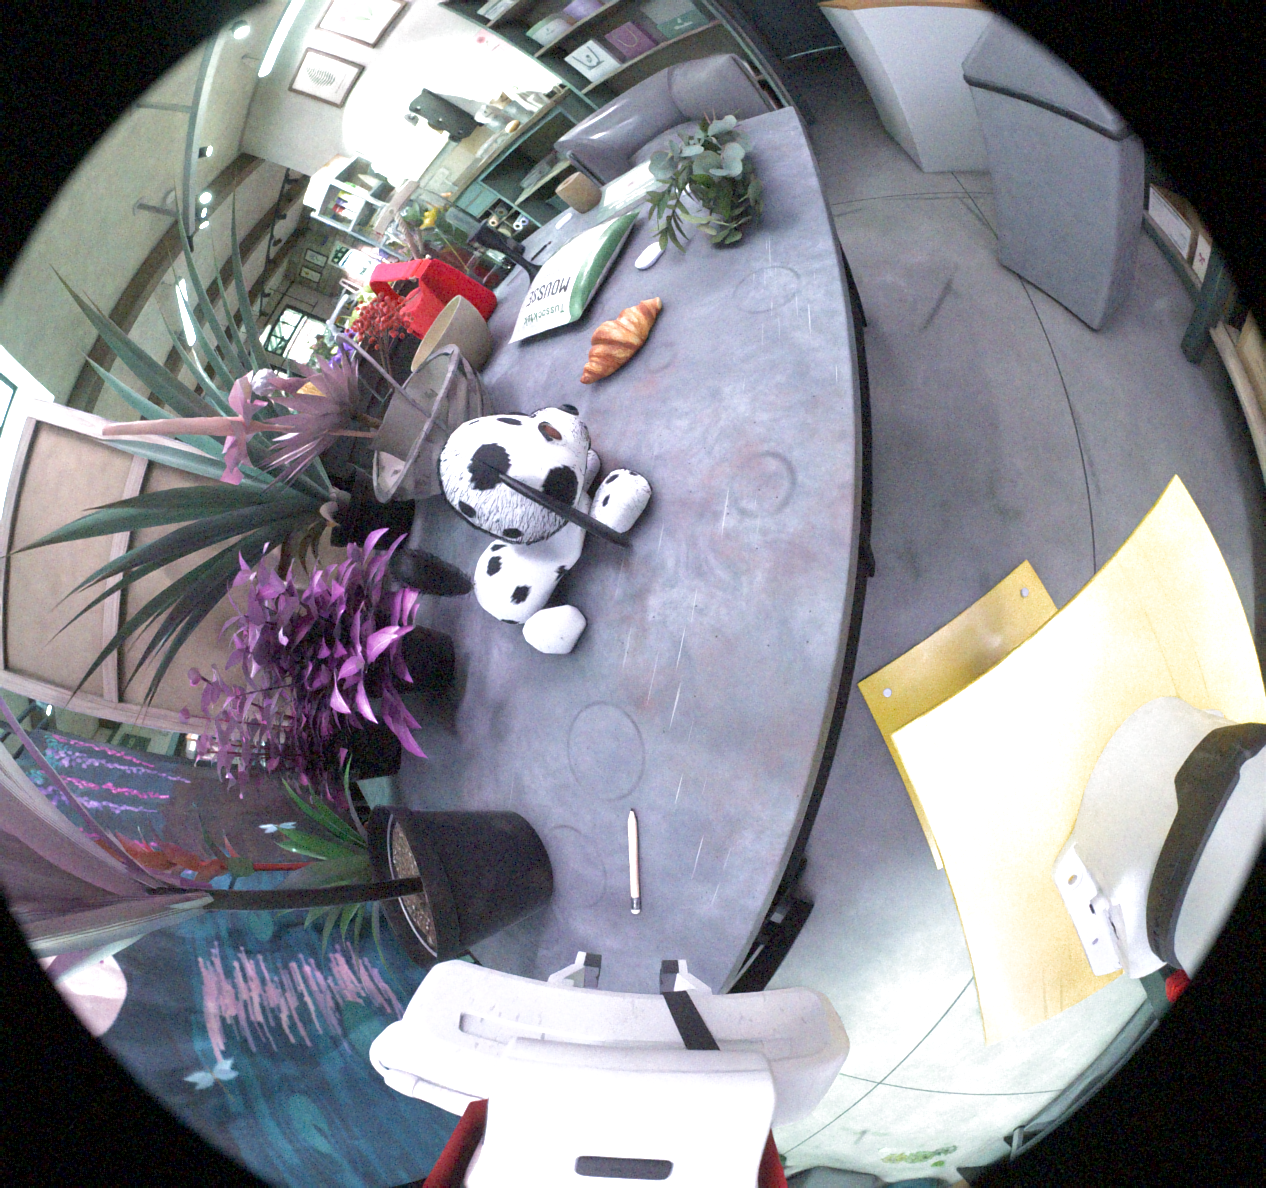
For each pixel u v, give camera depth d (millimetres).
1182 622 70
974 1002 291
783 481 271
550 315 500
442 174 1595
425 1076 58
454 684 508
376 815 318
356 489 626
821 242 268
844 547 235
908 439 728
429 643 490
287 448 361
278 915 282
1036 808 136
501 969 358
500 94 957
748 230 330
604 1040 95
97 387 678
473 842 298
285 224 2580
